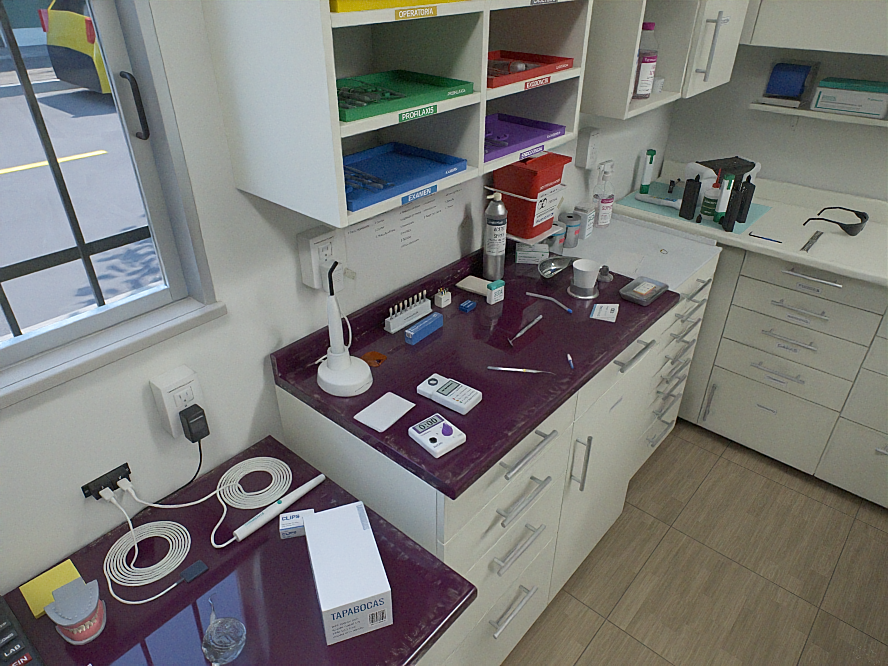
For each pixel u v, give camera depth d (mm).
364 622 972
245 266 1192
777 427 2272
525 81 1191
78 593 984
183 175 1037
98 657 956
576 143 1986
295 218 1242
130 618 1009
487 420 1193
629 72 1505
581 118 1954
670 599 1886
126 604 1030
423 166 1173
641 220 2141
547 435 1265
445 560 1169
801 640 1785
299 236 1252
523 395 1260
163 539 1139
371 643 973
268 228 1201
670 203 2245
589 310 1554
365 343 1420
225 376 1248
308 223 1271
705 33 1703
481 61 1077
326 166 923
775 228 2108
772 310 2114
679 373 2165
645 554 2022
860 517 2165
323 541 1031
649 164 2332
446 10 971
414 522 1176
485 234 1636
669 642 1772
